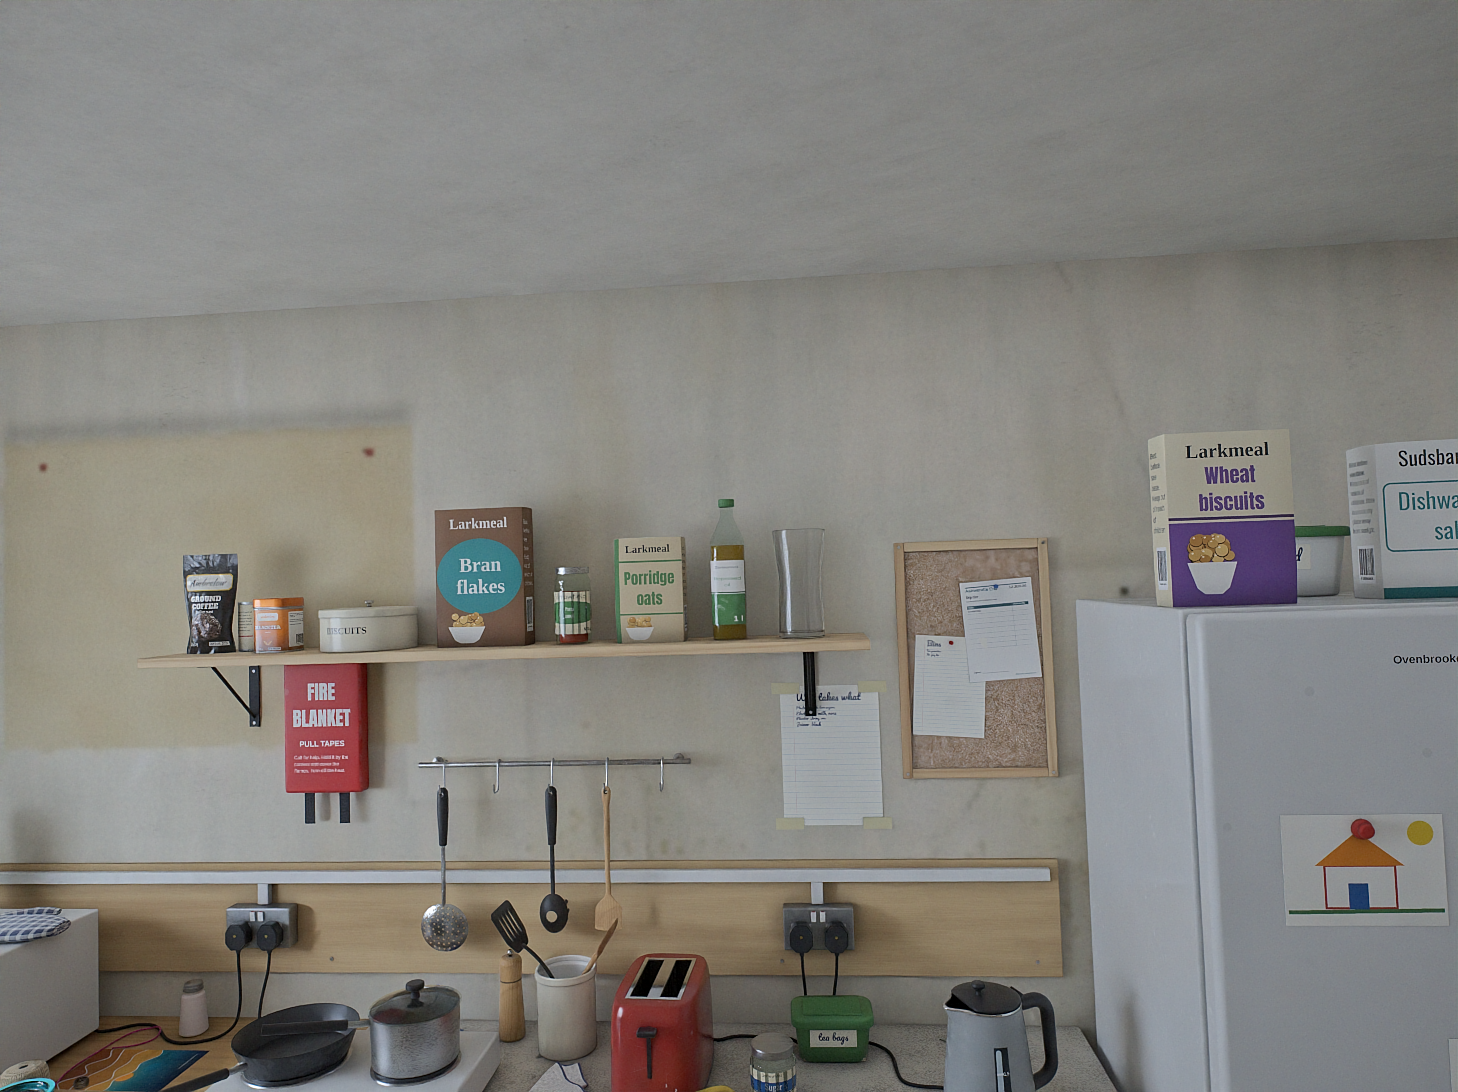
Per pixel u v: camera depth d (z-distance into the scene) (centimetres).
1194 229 185.1
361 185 152.3
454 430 213.2
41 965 191.3
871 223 176.3
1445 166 158.8
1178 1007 145.1
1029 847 197.9
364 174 148.3
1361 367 195.5
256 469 217.2
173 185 150.0
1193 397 198.4
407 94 124.6
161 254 180.3
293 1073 167.1
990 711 199.0
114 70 116.6
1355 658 130.4
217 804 214.9
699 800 204.8
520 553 196.4
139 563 219.0
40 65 115.0
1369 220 183.3
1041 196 166.1
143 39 110.3
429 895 208.2
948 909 197.7
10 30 107.7
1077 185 161.8
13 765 220.0
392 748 211.6
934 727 199.8
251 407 217.9
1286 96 132.9
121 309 214.2
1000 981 197.4
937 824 199.9
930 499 202.7
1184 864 140.6
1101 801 180.9
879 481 203.9
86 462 221.2
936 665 200.3
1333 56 122.7
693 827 204.7
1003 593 199.5
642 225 173.6
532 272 197.9
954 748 199.4
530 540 201.5
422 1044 167.1
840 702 202.7
